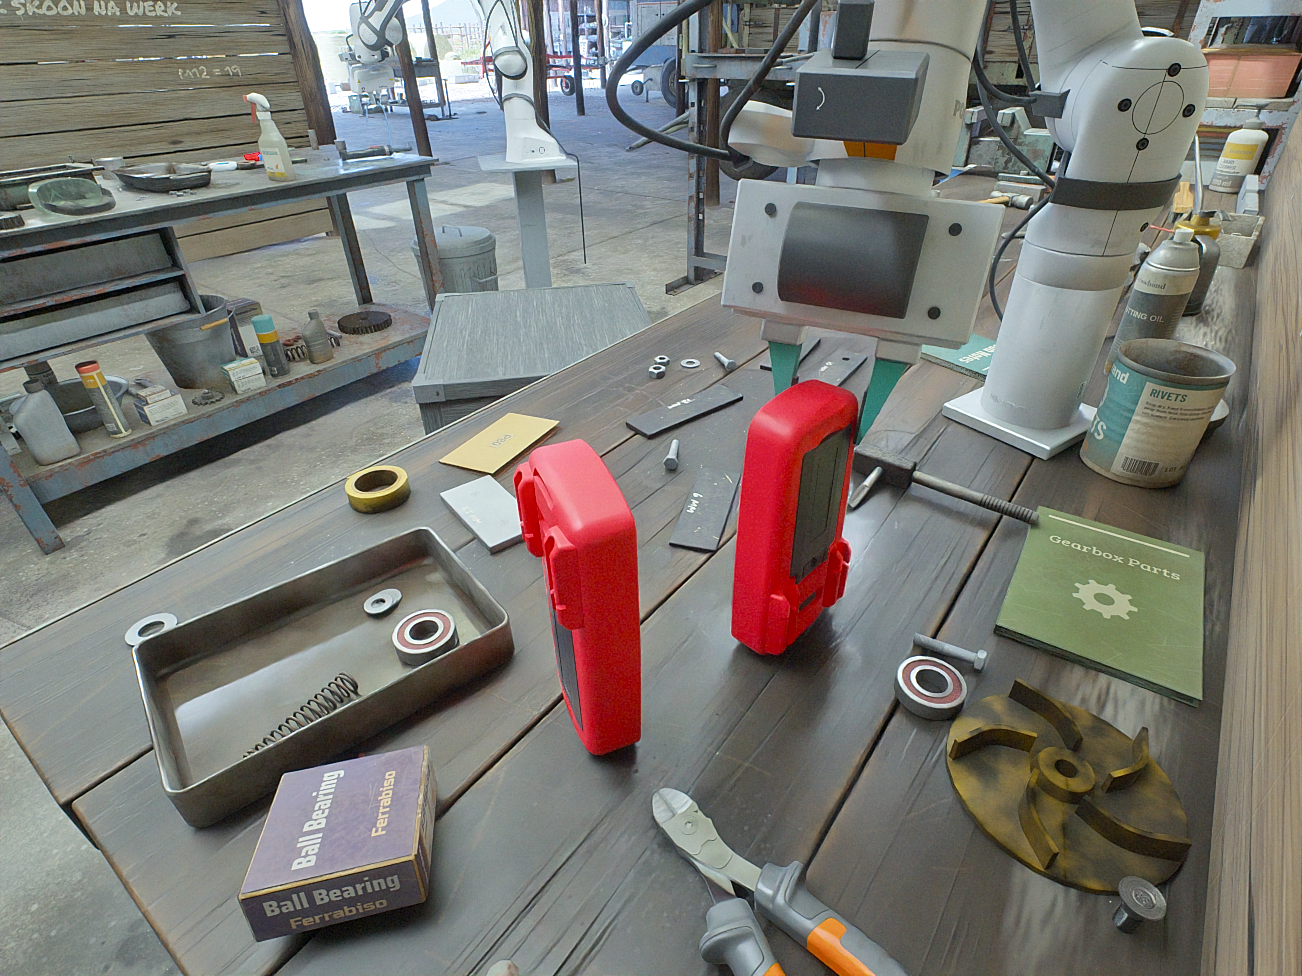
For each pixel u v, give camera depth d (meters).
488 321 1.782
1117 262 0.603
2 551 1.994
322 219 4.883
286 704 0.436
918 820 0.371
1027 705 0.424
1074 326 0.633
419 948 0.323
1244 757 0.358
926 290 0.348
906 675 0.439
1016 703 0.427
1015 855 0.351
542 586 0.531
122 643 0.487
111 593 0.532
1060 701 0.429
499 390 1.499
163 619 0.502
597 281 4.036
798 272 0.348
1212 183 1.701
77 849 1.260
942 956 0.317
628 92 15.690
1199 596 0.500
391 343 2.710
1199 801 0.378
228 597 0.526
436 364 1.558
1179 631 0.471
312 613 0.504
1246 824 0.322
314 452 2.439
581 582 0.314
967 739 0.390
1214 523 0.586
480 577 0.541
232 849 0.363
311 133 2.696
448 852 0.360
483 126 10.578
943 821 0.371
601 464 0.333
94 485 2.280
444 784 0.393
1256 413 0.688
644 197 6.005
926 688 0.445
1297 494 0.447
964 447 0.695
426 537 0.542
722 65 3.244
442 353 1.610
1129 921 0.318
